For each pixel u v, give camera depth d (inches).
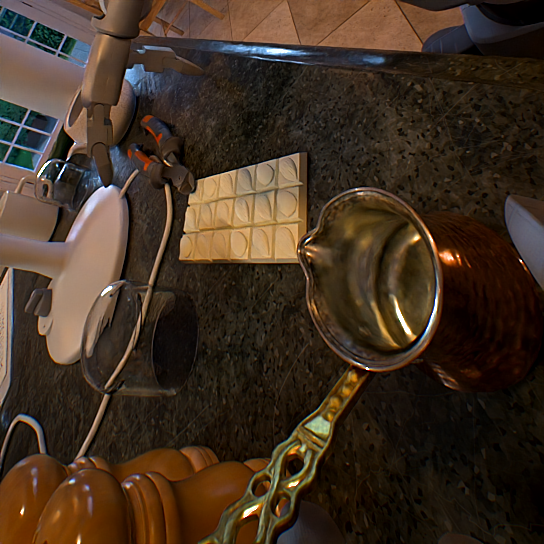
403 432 7.37
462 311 5.89
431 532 6.52
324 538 4.88
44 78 28.50
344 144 11.19
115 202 20.63
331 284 7.10
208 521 7.22
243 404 10.33
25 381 21.95
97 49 16.93
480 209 7.87
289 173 11.94
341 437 8.17
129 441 13.21
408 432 7.31
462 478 6.49
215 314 12.46
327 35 69.44
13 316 28.27
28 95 28.30
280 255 11.03
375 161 10.19
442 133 9.10
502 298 6.23
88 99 16.67
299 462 8.62
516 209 4.13
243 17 97.08
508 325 6.14
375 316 7.37
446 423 6.94
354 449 7.89
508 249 6.88
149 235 17.73
